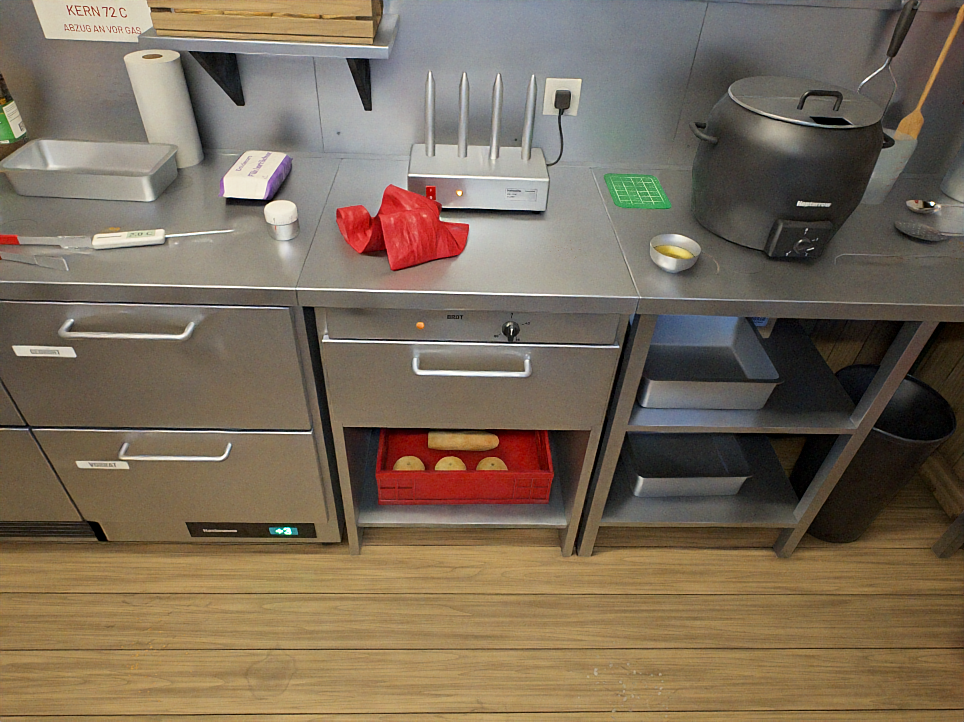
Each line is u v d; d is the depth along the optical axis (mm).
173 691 1427
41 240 1184
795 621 1625
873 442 1548
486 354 1238
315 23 1165
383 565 1692
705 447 1852
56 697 1406
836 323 1984
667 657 1538
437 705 1430
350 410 1328
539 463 1811
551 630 1576
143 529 1613
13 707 1386
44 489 1469
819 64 1480
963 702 1489
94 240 1186
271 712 1403
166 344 1204
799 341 1675
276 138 1562
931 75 1463
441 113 1532
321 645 1521
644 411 1444
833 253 1314
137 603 1580
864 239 1367
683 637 1578
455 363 1251
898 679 1523
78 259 1165
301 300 1143
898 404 1729
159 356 1222
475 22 1406
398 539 1756
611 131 1571
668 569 1723
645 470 1774
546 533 1793
